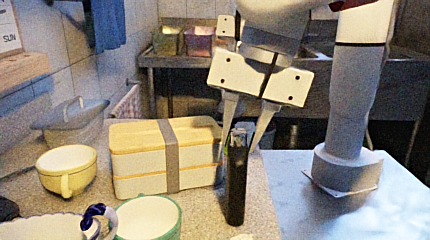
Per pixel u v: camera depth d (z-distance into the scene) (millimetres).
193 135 536
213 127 568
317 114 1748
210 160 543
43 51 829
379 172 788
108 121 831
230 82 426
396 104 1713
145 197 434
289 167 869
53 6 876
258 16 353
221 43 2128
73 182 507
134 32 1656
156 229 441
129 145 499
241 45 421
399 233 651
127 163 500
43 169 495
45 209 507
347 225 665
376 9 549
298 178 820
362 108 616
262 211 505
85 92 1078
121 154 492
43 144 708
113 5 1079
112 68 1334
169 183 532
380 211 710
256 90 428
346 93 610
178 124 578
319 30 2156
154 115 1813
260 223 479
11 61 643
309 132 2469
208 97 2466
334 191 763
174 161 519
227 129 459
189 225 473
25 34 758
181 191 550
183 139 521
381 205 729
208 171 549
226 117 453
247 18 367
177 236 389
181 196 537
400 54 1869
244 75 423
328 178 765
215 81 426
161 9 2238
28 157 656
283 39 389
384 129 2236
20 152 675
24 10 755
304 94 428
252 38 398
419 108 1718
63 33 928
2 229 372
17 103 733
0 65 612
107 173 601
